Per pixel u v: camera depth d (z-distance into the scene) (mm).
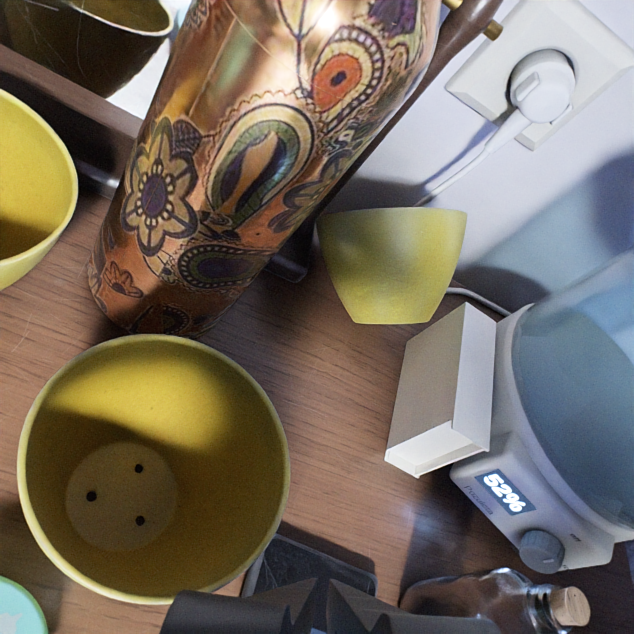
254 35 159
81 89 287
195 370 242
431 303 352
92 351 205
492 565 352
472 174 425
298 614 115
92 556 225
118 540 241
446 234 334
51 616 220
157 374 242
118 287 268
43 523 202
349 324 386
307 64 160
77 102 292
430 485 356
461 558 342
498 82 350
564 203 436
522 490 321
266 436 238
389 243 326
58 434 223
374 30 157
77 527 235
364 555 307
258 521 222
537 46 329
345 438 338
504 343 355
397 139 408
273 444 234
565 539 324
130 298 268
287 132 179
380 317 350
